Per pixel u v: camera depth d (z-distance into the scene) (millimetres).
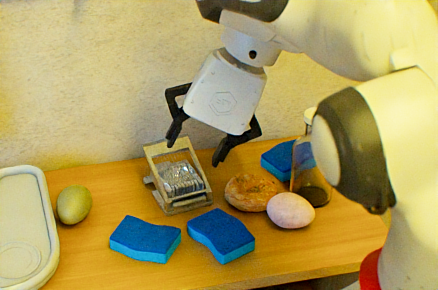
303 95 1702
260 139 1744
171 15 1557
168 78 1630
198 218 1505
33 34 1533
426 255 830
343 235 1494
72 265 1467
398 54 845
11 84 1581
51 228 1486
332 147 816
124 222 1506
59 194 1546
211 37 1596
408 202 830
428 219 823
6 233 1498
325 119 822
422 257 835
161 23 1563
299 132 1750
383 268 913
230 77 1313
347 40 870
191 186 1562
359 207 1551
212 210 1521
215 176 1643
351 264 1443
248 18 1155
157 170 1597
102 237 1521
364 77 891
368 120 800
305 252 1465
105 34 1557
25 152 1668
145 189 1622
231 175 1643
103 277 1441
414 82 815
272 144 1717
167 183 1562
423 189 825
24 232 1499
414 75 823
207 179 1637
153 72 1617
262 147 1710
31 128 1641
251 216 1546
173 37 1583
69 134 1662
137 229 1490
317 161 847
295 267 1437
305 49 979
